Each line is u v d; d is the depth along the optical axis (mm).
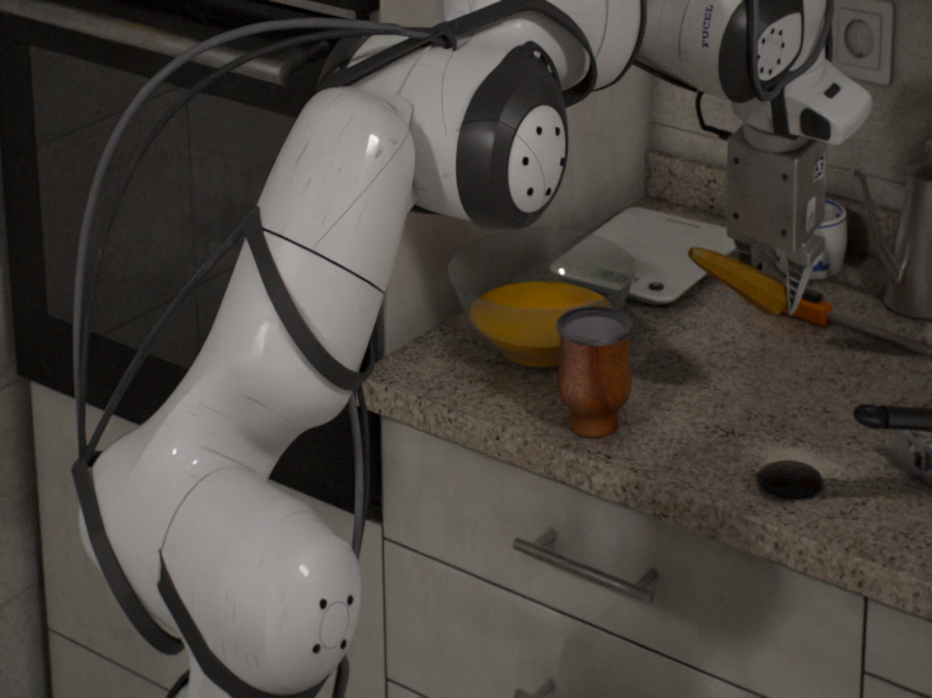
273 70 2181
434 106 1553
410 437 2291
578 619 2201
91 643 2746
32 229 2593
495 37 1595
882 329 2338
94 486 1545
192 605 1455
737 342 2317
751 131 1985
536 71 1556
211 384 1496
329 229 1487
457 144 1534
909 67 2449
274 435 1539
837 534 1947
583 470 2093
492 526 2243
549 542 2197
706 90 1882
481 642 2293
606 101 2601
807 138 1986
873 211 2330
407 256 2310
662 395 2207
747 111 1964
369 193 1498
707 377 2242
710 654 2094
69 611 2761
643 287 2406
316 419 1513
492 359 2294
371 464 2341
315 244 1486
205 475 1497
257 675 1438
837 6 2481
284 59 2203
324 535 1441
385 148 1507
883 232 2502
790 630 2025
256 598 1418
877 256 2515
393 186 1512
